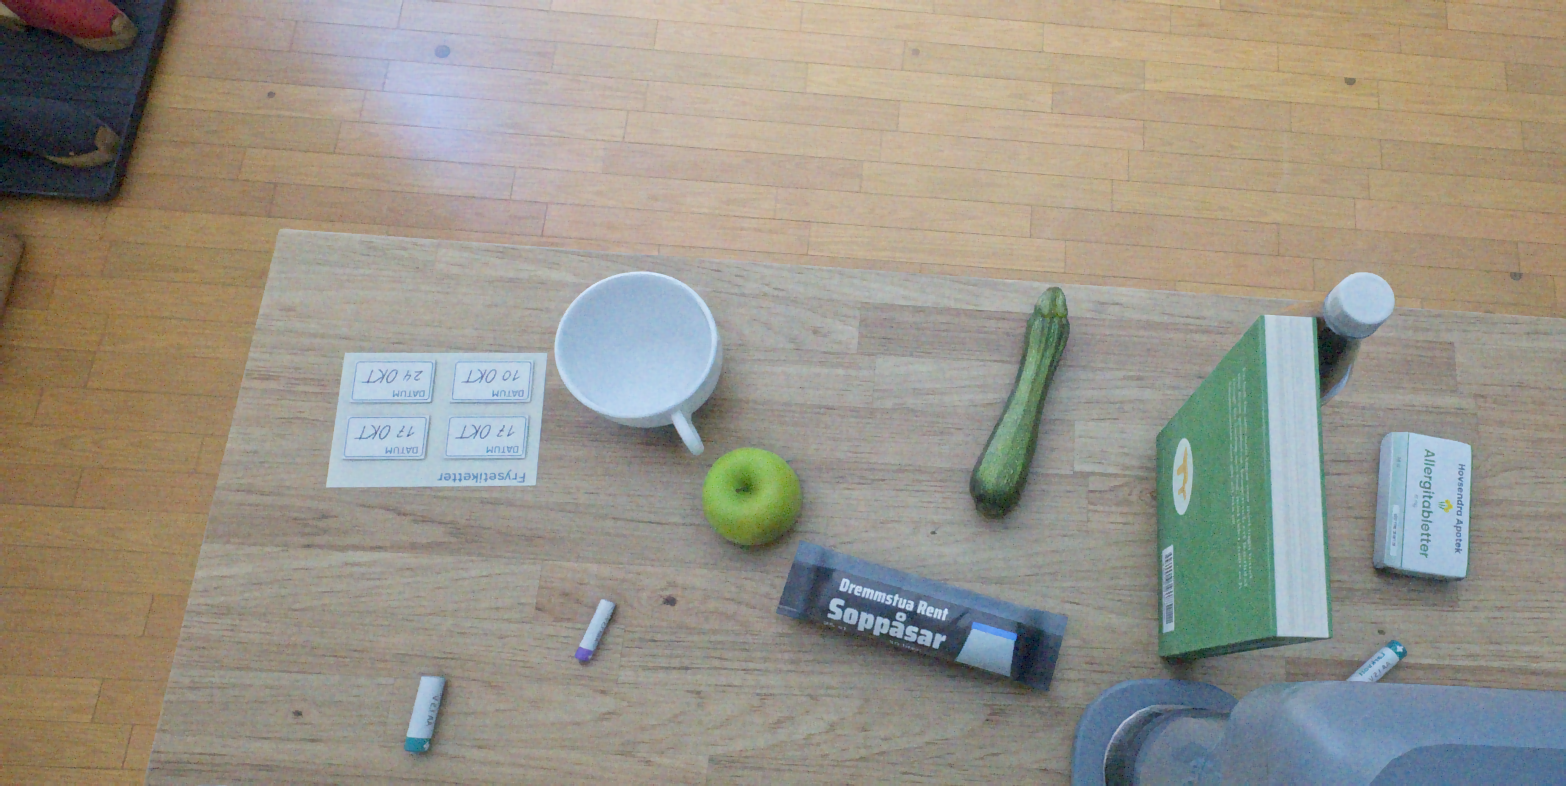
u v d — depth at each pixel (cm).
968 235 172.1
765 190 171.4
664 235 168.1
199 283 160.3
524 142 170.4
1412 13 190.1
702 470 67.9
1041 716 65.5
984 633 61.3
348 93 170.2
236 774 61.2
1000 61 181.0
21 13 161.7
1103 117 179.7
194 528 151.0
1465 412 73.0
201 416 155.1
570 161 170.1
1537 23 191.6
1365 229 178.0
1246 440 49.7
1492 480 71.9
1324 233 177.2
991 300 72.5
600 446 67.8
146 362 156.6
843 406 69.7
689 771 63.1
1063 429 70.5
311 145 167.4
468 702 63.2
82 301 158.2
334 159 167.1
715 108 174.5
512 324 69.4
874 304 71.7
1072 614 67.3
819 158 173.6
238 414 66.6
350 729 62.3
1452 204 180.5
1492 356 74.3
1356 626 68.5
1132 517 69.3
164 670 145.8
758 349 70.3
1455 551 68.1
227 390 156.4
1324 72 185.4
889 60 179.4
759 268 71.8
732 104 175.0
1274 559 45.6
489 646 64.1
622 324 67.7
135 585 148.4
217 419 155.2
